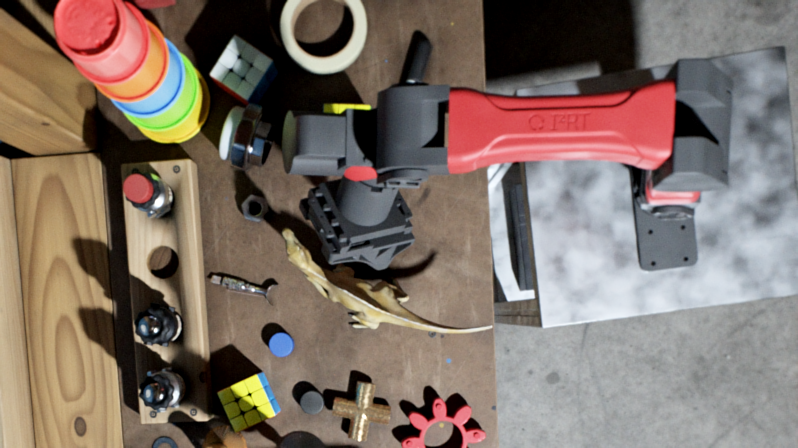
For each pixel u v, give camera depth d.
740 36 1.916
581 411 2.028
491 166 1.576
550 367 2.025
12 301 1.197
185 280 1.163
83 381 1.230
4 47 0.911
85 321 1.221
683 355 1.993
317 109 1.161
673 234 1.184
